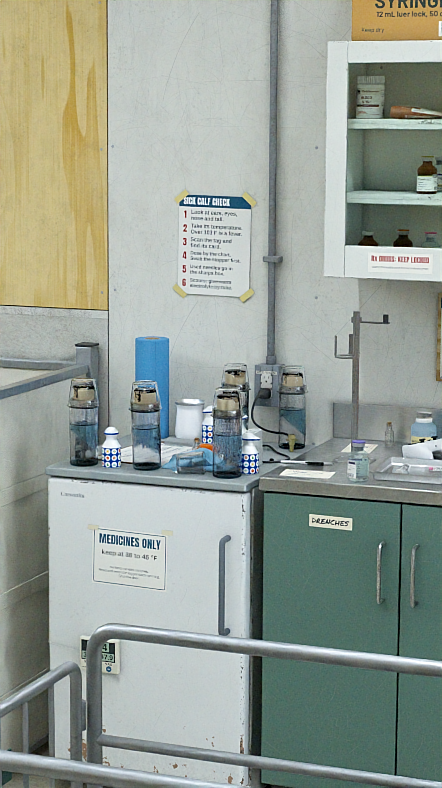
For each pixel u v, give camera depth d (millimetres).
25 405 4883
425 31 4525
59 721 4782
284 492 4595
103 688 4720
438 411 4911
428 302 4894
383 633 4432
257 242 5048
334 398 5031
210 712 4616
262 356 5091
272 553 4510
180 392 5199
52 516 4703
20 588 4912
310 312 5021
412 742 4445
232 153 5038
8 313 5362
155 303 5187
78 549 4689
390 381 4964
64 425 5113
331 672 4497
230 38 4992
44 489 5020
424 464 4609
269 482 4481
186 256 5127
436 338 4900
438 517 4339
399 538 4384
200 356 5160
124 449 4912
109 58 5132
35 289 5320
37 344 5344
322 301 5003
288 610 4516
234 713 4592
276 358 5077
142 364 5061
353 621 4457
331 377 5025
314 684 4519
